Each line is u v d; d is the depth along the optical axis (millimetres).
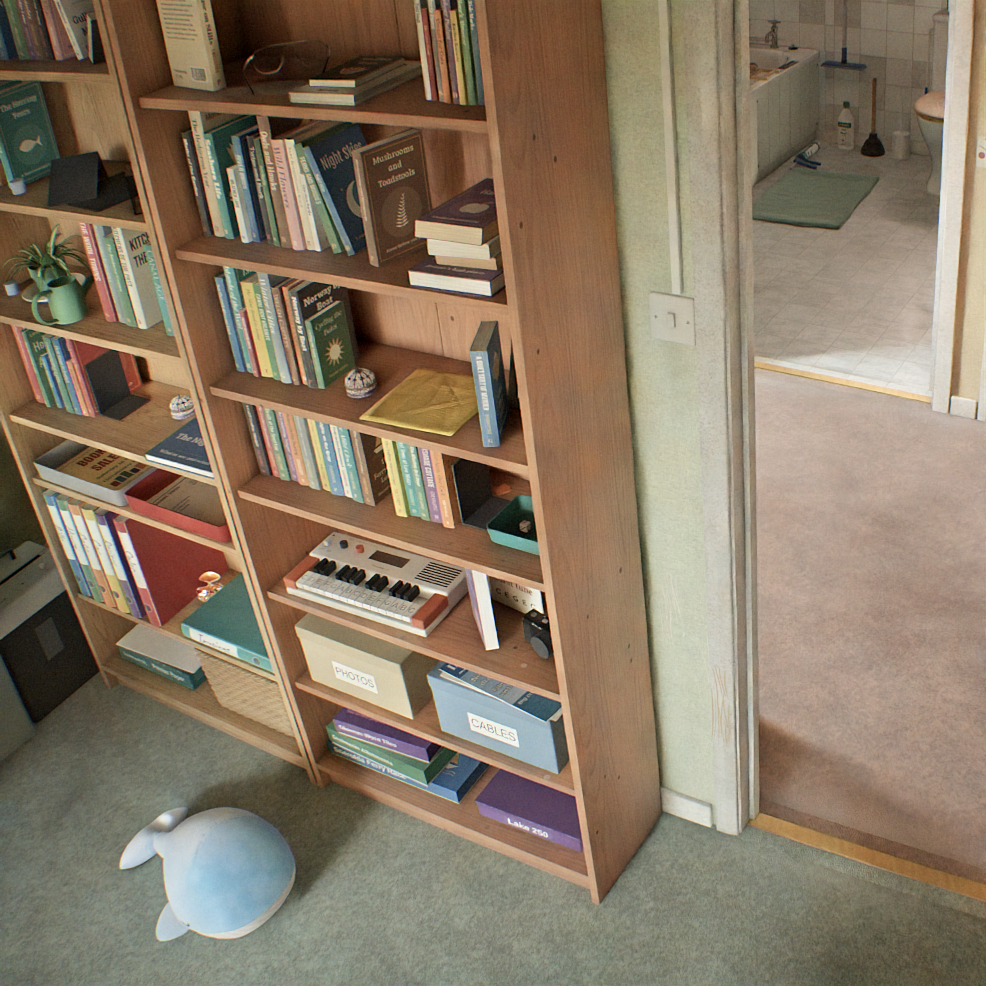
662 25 1768
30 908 2556
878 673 3169
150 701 3135
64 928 2513
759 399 4357
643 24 1793
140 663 3112
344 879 2645
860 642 3272
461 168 2052
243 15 2079
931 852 2673
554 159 1777
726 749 2585
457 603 2495
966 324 4039
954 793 2815
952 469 3950
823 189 6083
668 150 1882
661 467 2259
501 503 2316
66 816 2791
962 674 3152
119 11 1847
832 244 5513
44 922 2525
